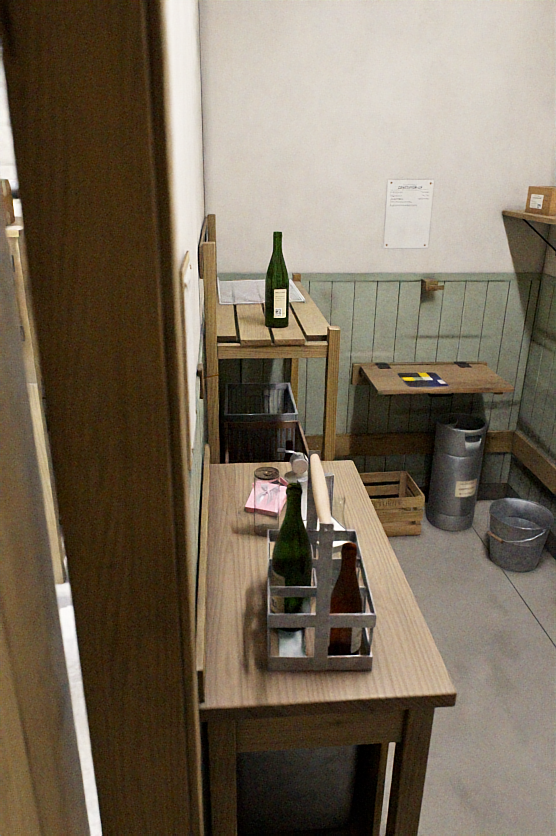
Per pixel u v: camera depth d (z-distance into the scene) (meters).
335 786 1.520
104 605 0.749
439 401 3.280
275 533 1.337
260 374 3.141
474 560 2.989
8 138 2.662
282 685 1.104
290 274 2.966
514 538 2.828
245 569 1.415
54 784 0.750
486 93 2.759
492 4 2.635
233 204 2.836
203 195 2.698
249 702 1.068
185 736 0.852
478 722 2.124
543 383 3.085
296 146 2.771
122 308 0.623
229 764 1.144
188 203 1.320
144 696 0.806
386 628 1.242
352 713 1.140
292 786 1.506
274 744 1.151
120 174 0.578
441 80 2.724
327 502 1.089
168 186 0.593
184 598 0.765
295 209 2.868
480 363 3.189
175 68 0.983
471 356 3.204
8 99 0.548
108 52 0.542
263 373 3.142
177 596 0.763
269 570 1.256
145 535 0.719
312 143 2.772
